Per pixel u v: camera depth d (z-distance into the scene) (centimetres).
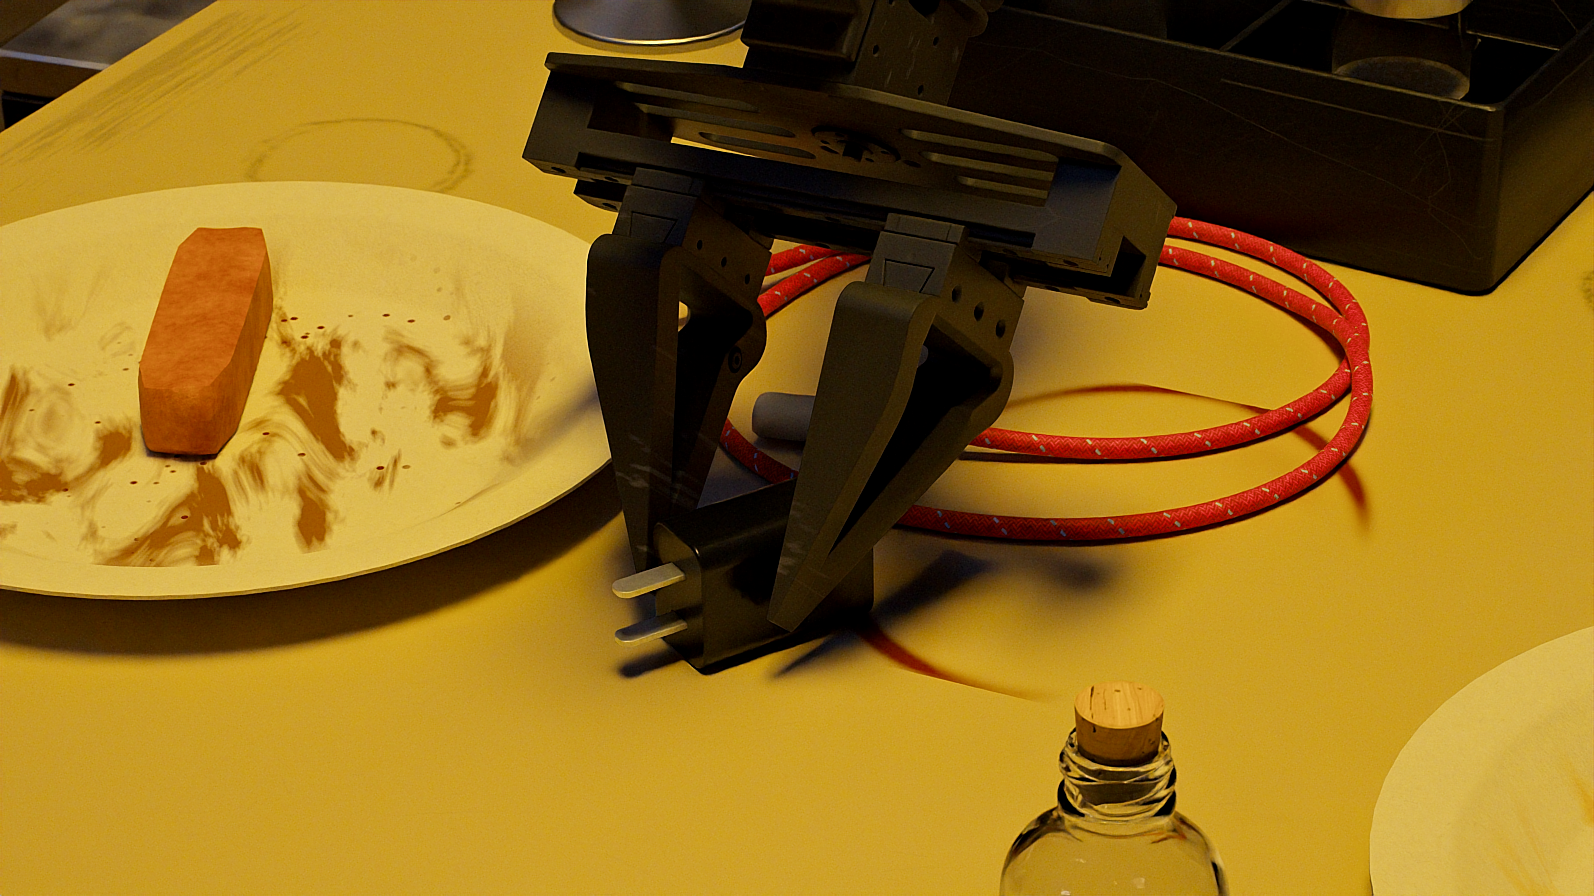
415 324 95.4
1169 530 85.2
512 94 109.3
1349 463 88.3
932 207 78.5
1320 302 96.1
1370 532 85.4
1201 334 94.5
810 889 73.1
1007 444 88.3
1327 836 74.5
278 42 113.2
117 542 85.6
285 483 88.0
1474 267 95.7
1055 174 77.4
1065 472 88.1
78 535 85.9
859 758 77.3
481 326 94.9
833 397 78.0
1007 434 88.3
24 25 314.4
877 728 78.3
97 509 87.0
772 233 83.4
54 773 77.3
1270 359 93.2
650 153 82.2
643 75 81.8
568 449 86.2
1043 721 78.4
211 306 92.0
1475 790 73.2
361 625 82.4
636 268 80.4
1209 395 91.5
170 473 88.5
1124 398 91.5
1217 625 81.8
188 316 91.7
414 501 87.1
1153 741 60.3
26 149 106.3
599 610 82.8
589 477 84.8
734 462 88.9
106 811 76.0
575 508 87.0
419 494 87.4
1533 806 73.9
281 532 85.9
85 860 74.4
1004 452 89.1
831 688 79.7
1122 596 83.0
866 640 81.5
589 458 85.6
